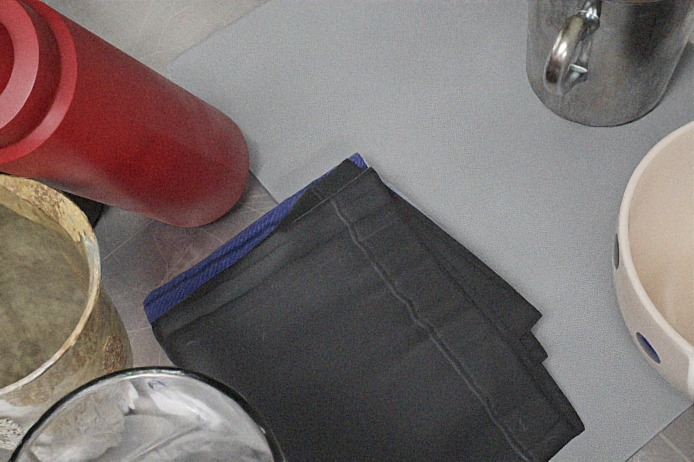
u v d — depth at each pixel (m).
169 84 0.411
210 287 0.434
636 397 0.424
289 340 0.428
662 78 0.465
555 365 0.433
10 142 0.329
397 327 0.425
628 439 0.416
